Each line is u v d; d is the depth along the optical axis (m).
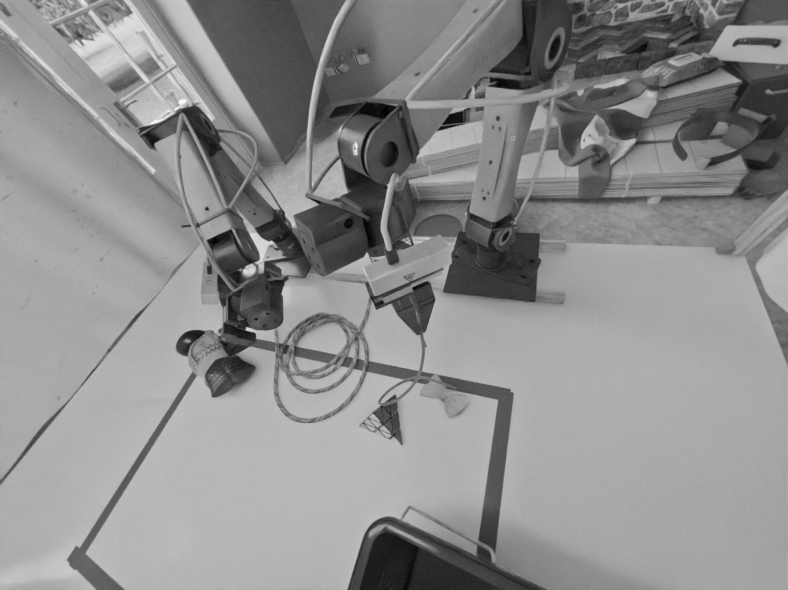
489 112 0.399
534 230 1.759
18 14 1.651
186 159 0.457
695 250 0.556
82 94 1.931
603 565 0.363
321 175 0.306
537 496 0.417
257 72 2.735
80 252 0.788
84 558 0.543
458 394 0.512
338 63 3.351
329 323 0.700
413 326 0.409
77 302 0.804
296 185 2.884
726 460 0.385
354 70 3.363
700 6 2.489
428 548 0.266
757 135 1.301
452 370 0.554
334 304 0.730
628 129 1.692
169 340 0.824
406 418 0.528
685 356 0.464
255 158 0.493
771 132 1.635
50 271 0.749
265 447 0.569
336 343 0.662
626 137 1.670
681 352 0.468
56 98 0.724
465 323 0.602
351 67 3.345
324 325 0.701
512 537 0.400
